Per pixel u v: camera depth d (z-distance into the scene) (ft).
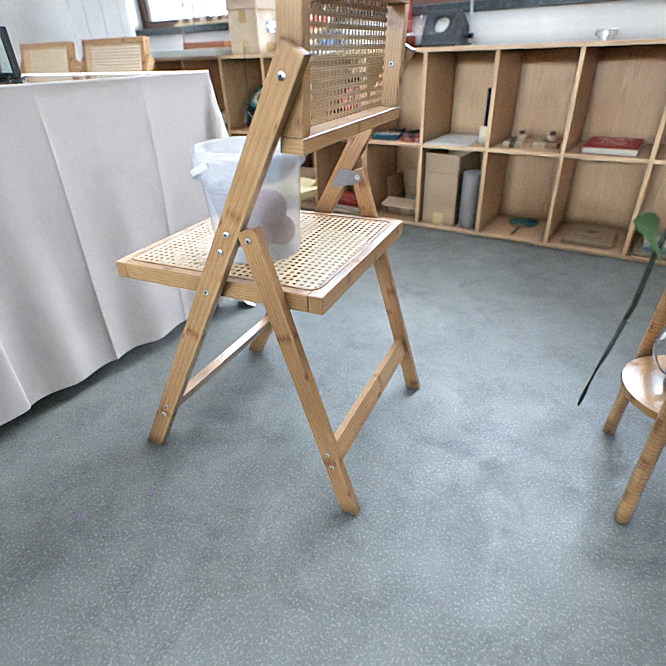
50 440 3.743
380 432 3.697
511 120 7.365
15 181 3.352
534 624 2.436
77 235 3.812
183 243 3.334
